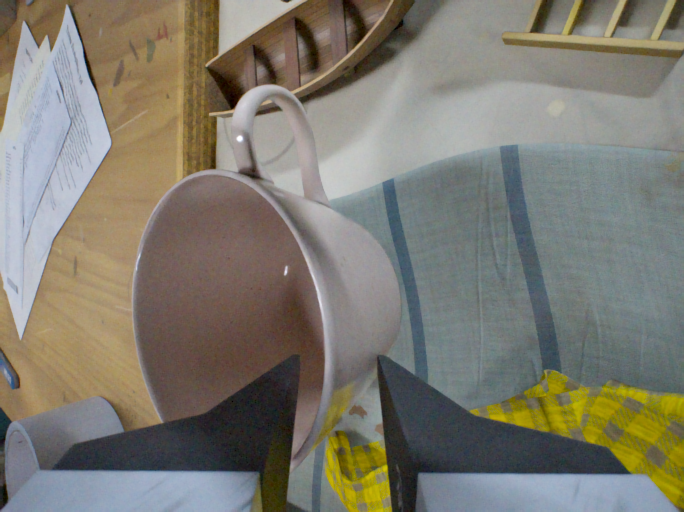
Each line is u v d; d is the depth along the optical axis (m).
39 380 0.417
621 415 0.111
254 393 0.093
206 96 0.240
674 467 0.105
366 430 0.179
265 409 0.084
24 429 0.266
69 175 0.334
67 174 0.336
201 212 0.147
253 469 0.065
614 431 0.112
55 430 0.271
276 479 0.077
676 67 0.110
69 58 0.325
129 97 0.267
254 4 0.215
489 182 0.141
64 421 0.280
